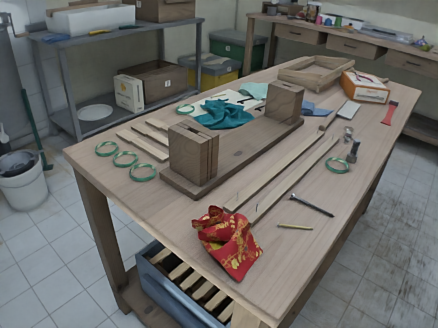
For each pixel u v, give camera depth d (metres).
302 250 0.543
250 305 0.461
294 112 0.893
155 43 2.975
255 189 0.665
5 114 1.603
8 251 1.456
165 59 3.173
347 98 1.196
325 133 0.926
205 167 0.634
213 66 3.106
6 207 1.726
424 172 2.272
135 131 0.877
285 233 0.577
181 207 0.625
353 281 1.429
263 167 0.757
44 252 1.478
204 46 3.552
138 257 1.002
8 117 1.627
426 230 1.730
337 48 2.517
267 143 0.816
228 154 0.762
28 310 1.203
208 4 3.294
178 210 0.617
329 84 1.267
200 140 0.597
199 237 0.526
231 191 0.675
